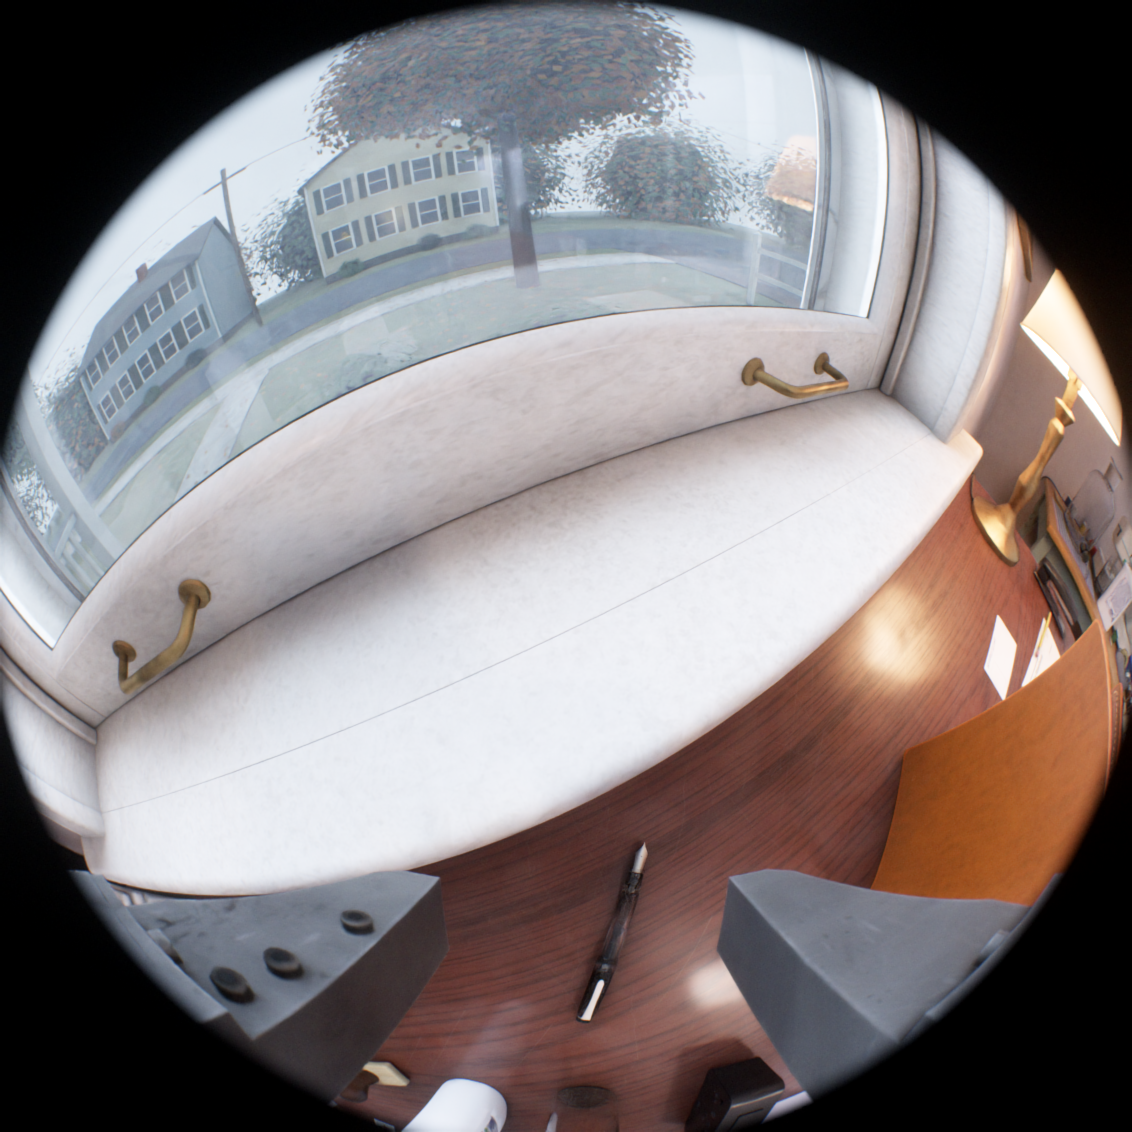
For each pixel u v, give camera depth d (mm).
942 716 218
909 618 279
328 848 106
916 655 257
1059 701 55
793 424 238
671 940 164
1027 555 303
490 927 176
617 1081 75
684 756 241
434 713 140
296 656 155
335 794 120
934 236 107
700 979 140
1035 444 505
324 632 162
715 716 137
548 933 173
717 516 189
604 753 130
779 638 150
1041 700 72
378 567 182
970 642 251
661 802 224
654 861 201
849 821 191
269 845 101
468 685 147
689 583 168
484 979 149
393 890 57
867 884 154
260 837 103
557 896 190
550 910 184
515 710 141
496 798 122
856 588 160
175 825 92
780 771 225
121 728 116
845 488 200
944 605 281
